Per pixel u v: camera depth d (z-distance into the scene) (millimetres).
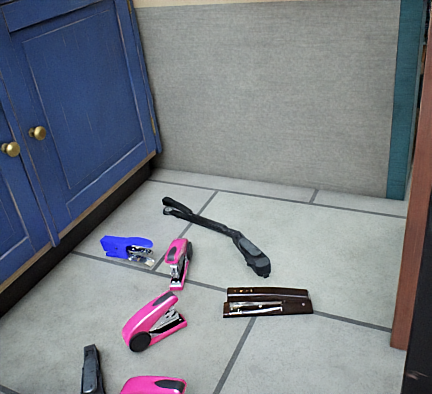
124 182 1459
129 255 1211
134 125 1392
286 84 1264
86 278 1169
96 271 1189
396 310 850
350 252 1134
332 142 1293
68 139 1148
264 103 1323
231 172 1505
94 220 1349
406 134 1190
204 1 1242
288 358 892
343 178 1337
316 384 836
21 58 993
